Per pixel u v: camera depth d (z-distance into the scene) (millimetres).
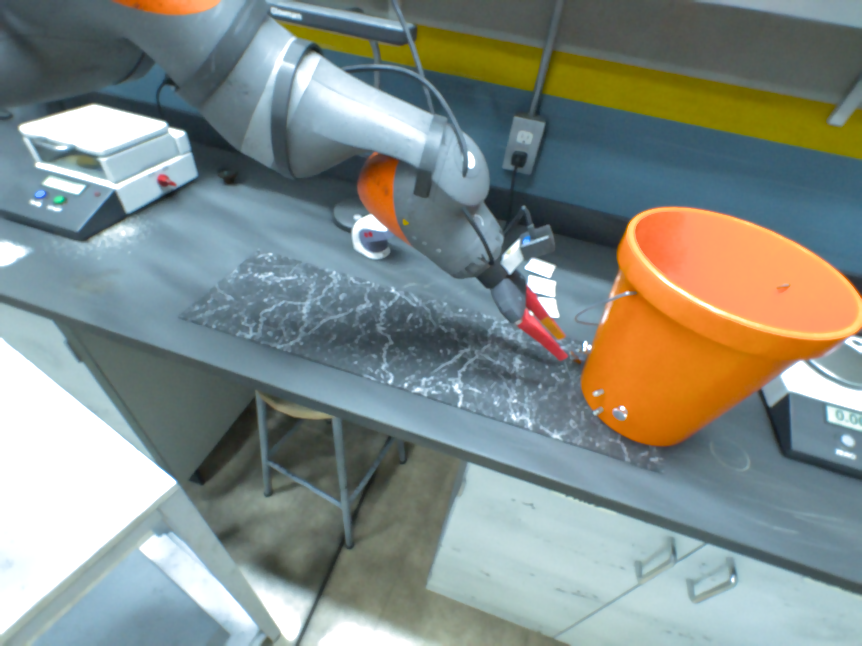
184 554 1096
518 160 895
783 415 653
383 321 745
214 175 1072
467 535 827
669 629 832
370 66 488
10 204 821
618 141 895
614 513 614
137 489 483
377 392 633
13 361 589
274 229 923
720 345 440
